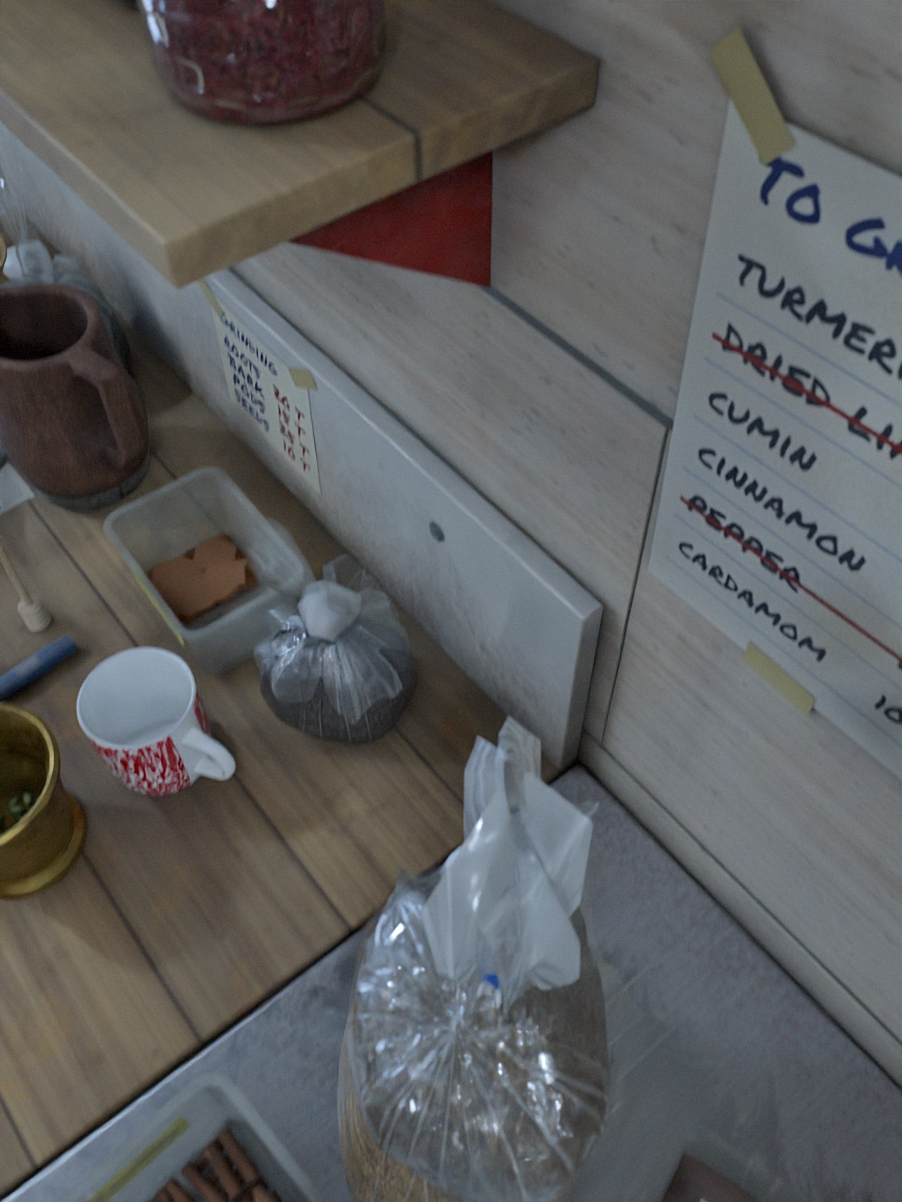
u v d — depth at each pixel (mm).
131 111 394
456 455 711
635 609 628
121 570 925
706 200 416
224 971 714
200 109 384
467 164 498
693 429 491
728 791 653
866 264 367
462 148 400
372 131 384
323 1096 665
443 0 449
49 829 711
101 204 375
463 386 654
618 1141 648
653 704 672
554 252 511
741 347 438
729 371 451
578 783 797
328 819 781
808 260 386
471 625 794
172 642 878
